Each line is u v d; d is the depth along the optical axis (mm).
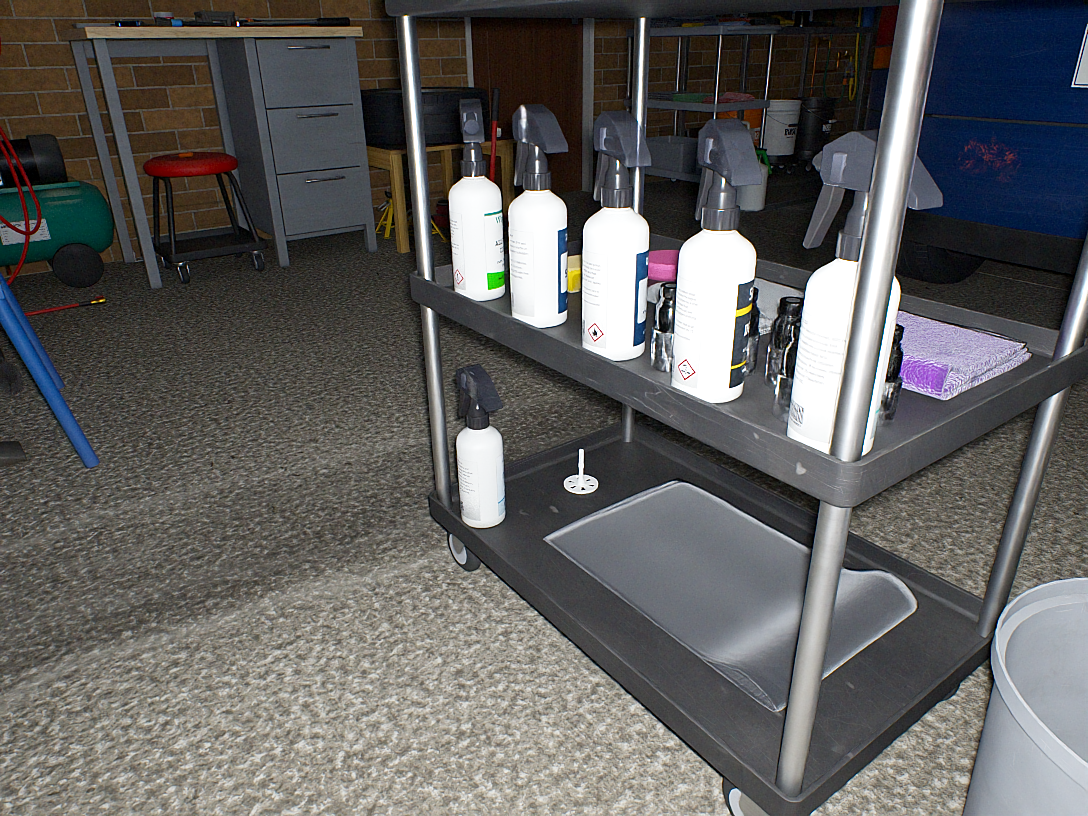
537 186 920
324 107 3116
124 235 3291
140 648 1178
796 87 5592
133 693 1096
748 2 777
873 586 1024
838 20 5622
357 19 3626
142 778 968
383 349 2332
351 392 2044
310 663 1144
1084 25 1789
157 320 2616
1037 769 594
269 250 3505
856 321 562
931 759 975
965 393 779
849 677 933
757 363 860
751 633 984
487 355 2273
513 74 4252
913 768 964
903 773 957
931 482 1585
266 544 1421
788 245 3442
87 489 1610
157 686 1107
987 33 1969
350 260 3317
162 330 2521
